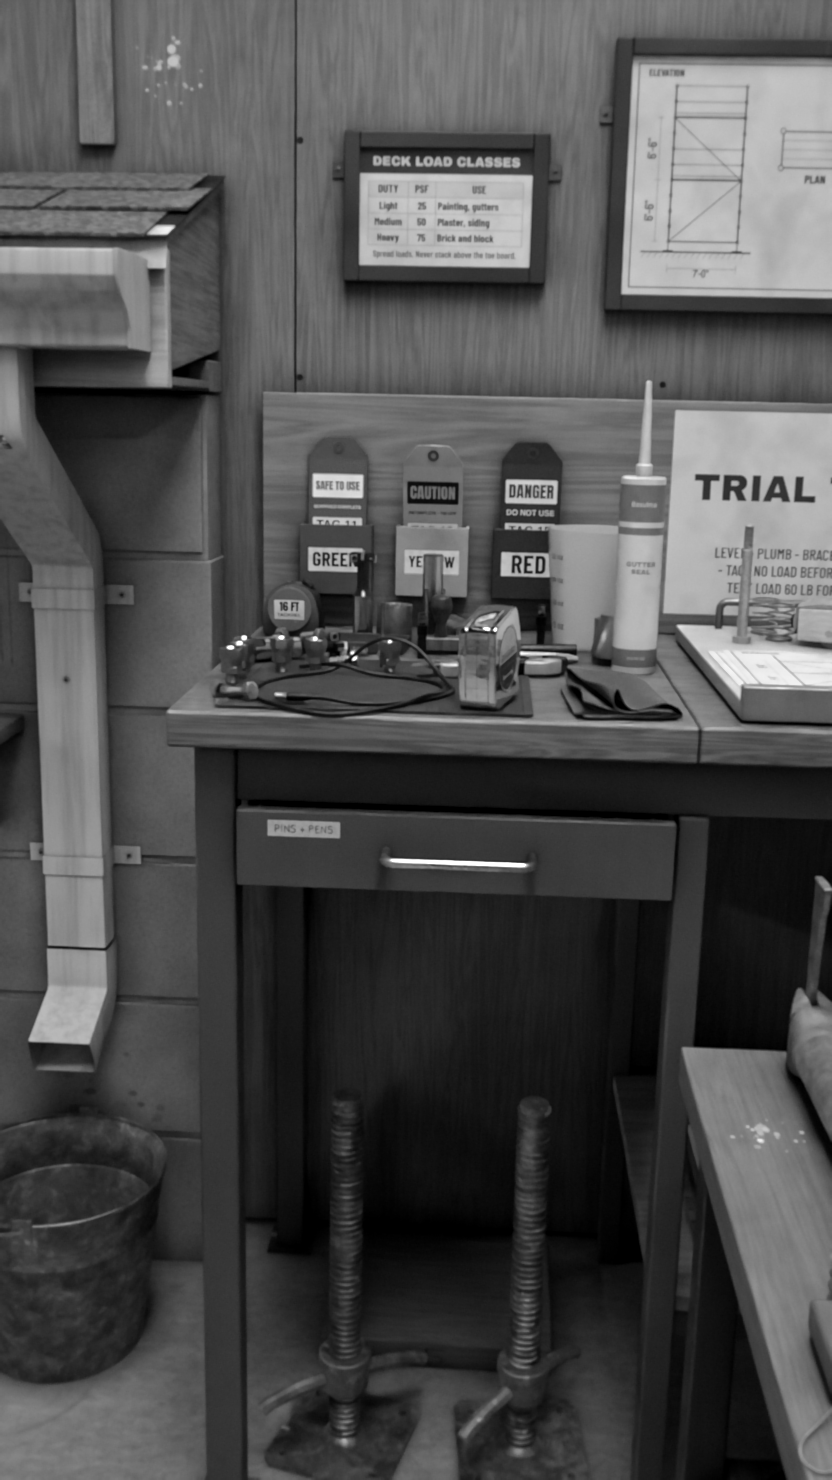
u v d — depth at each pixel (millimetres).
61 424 1742
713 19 1694
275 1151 2071
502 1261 1953
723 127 1709
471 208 1746
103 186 1654
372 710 1305
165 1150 1828
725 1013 1983
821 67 1688
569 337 1787
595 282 1770
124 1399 1718
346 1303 1601
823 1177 1088
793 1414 827
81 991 1847
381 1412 1697
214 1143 1439
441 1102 2038
